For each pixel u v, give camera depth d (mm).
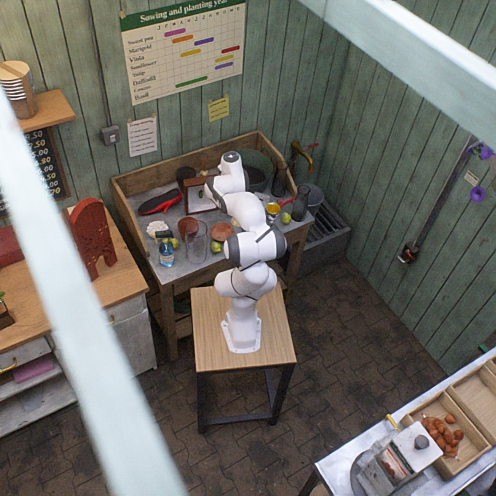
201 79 2380
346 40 2709
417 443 1427
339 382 2963
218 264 2466
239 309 2071
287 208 2671
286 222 2566
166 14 2052
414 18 776
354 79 2810
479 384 2032
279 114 2848
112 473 330
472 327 2681
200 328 2230
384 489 1639
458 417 1898
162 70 2231
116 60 2082
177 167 2685
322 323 3216
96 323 400
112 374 374
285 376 2263
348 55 2783
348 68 2822
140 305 2336
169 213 2596
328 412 2842
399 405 2895
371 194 3045
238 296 2070
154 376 2916
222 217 2601
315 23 2509
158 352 3015
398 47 784
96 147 2342
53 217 469
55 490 2499
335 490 1750
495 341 3209
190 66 2295
